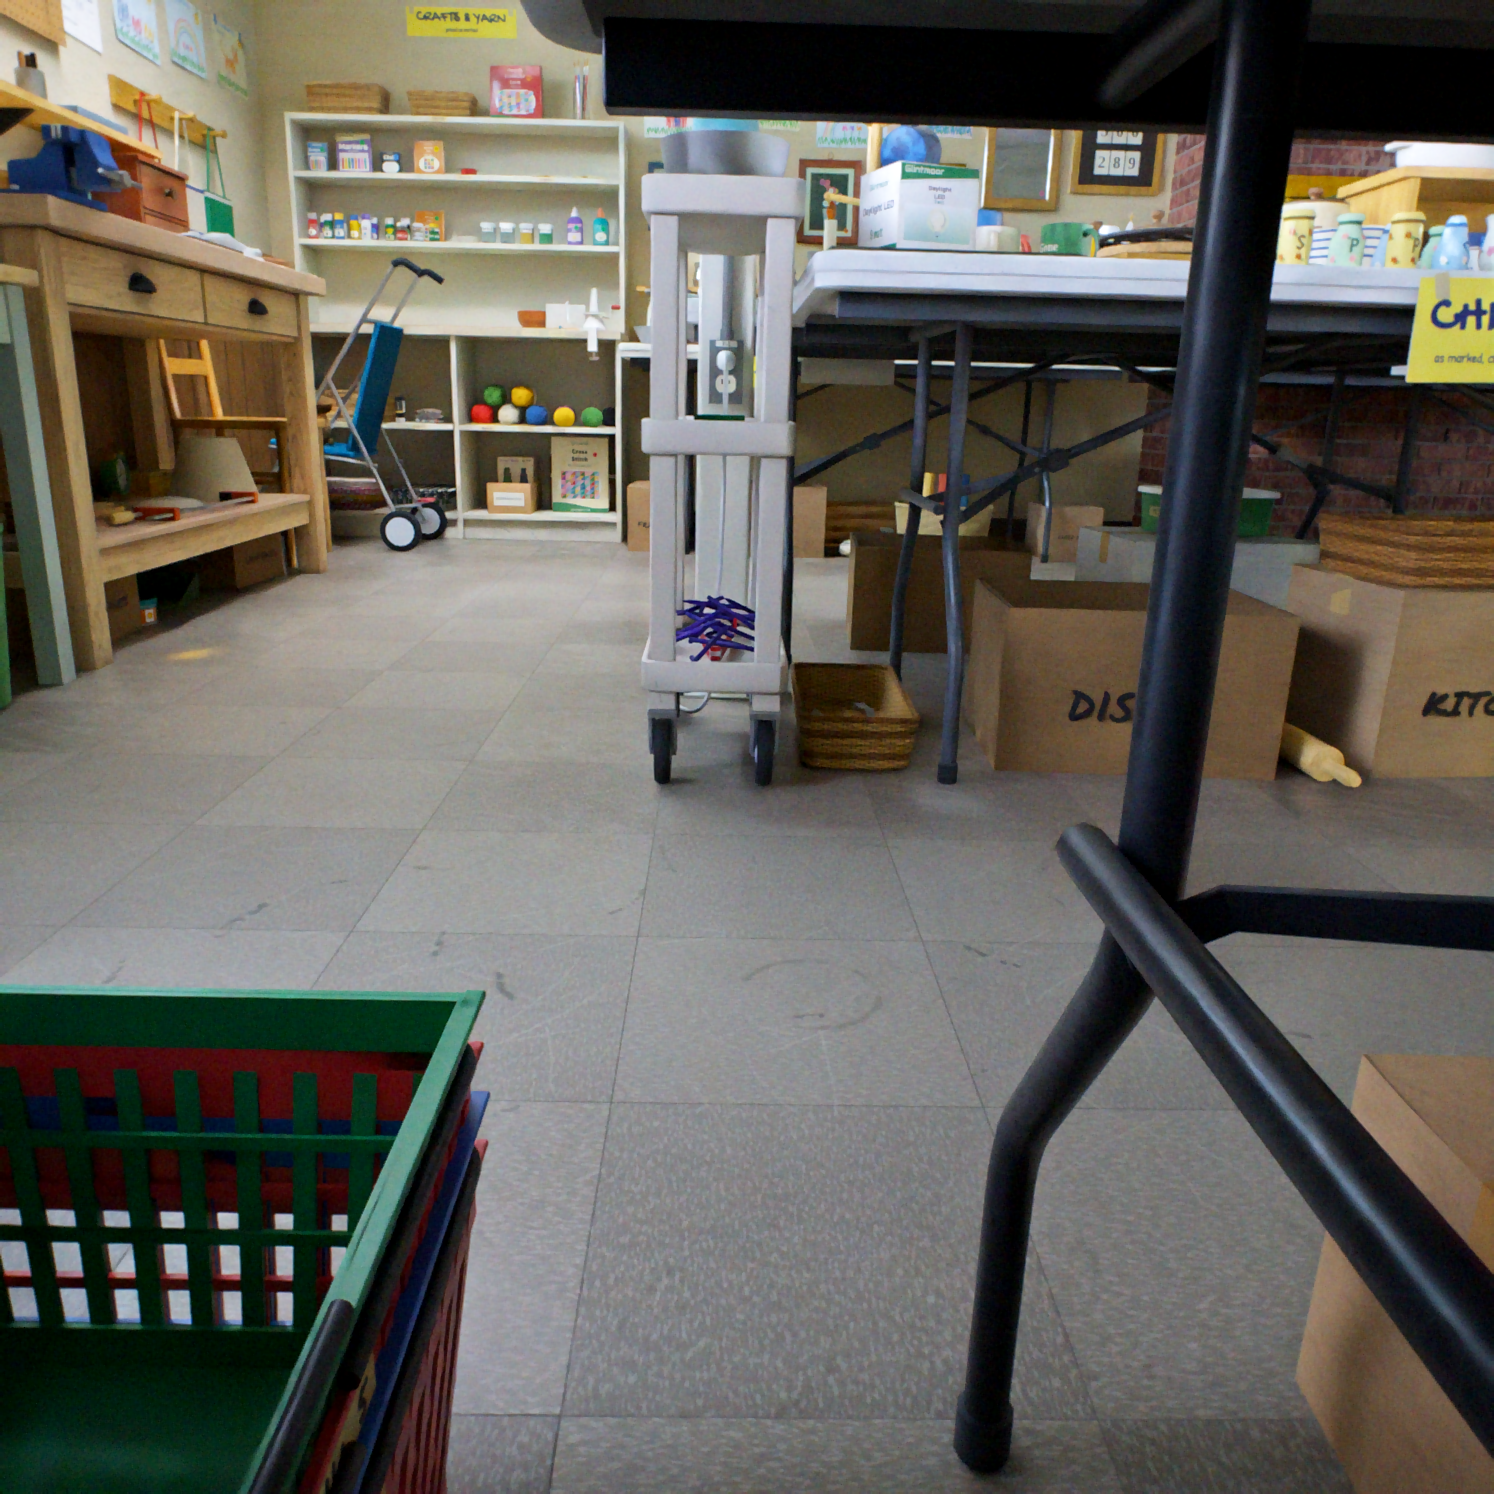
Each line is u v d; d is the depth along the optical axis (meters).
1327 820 1.638
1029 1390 0.671
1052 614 1.752
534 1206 0.815
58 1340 0.561
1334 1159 0.229
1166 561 0.367
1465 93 0.463
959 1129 0.915
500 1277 0.748
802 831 1.546
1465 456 4.636
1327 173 4.325
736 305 2.044
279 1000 0.530
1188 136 4.441
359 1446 0.357
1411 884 1.419
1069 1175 0.863
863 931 1.256
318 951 1.179
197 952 1.170
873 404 4.830
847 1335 0.708
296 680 2.284
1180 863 0.391
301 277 3.280
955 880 1.398
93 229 2.192
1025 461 4.905
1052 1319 0.725
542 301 4.691
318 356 4.692
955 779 1.754
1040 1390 0.672
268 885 1.333
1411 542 1.749
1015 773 1.815
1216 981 0.296
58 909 1.257
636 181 4.574
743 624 2.032
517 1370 0.676
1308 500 4.673
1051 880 1.405
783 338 1.520
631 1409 0.652
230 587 3.313
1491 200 2.101
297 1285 0.560
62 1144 0.544
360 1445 0.357
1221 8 0.329
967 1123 0.923
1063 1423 0.650
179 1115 0.544
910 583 2.647
